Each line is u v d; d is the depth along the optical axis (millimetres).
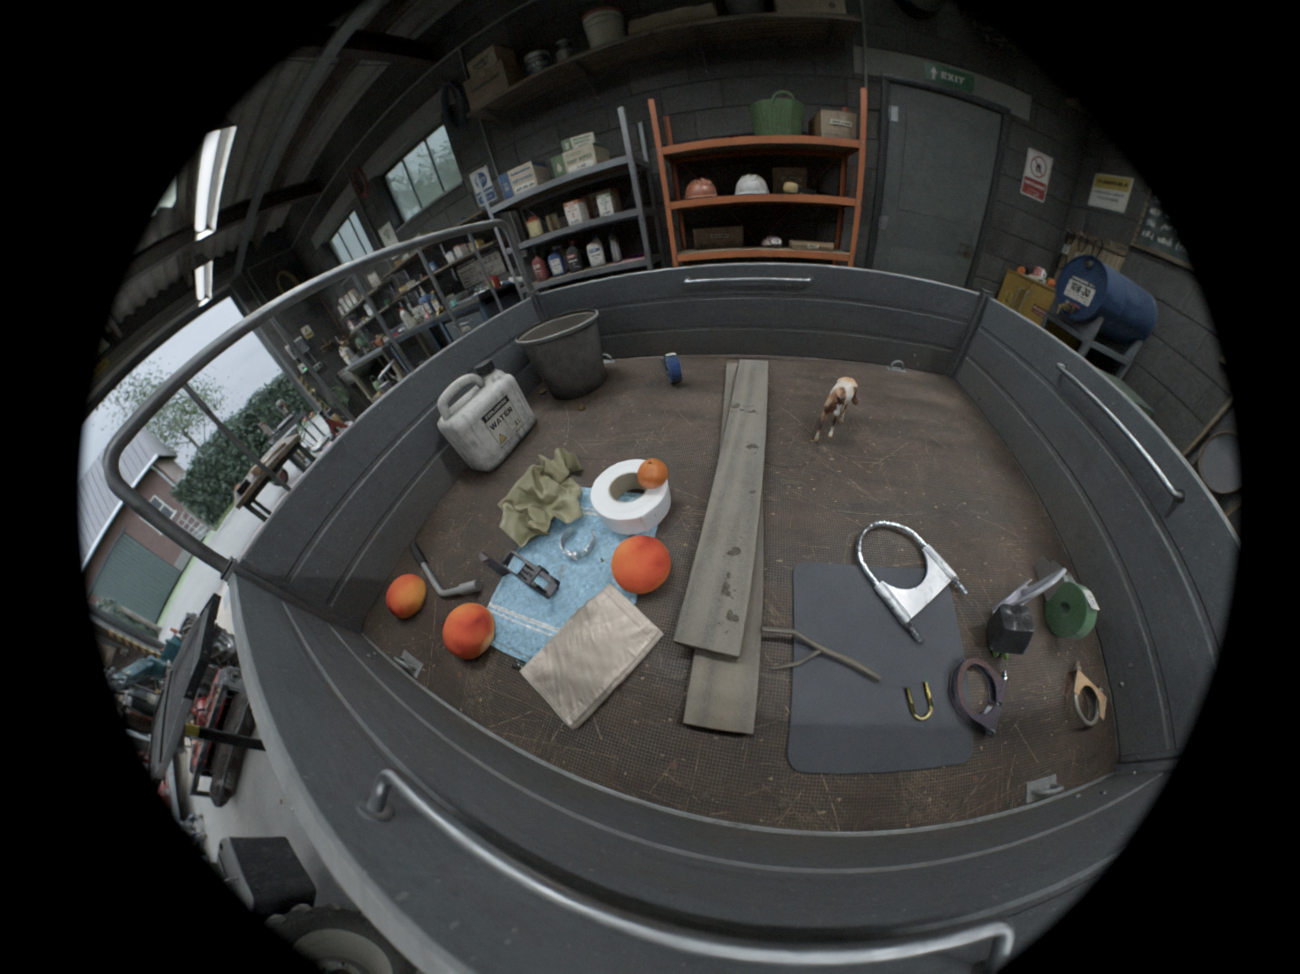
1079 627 182
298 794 55
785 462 592
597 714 345
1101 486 223
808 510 506
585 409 863
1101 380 199
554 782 259
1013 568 333
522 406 783
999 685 229
